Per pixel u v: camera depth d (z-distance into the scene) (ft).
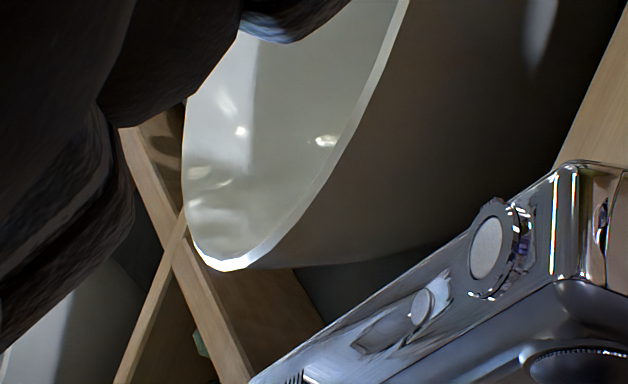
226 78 1.453
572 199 0.588
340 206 1.129
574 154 0.968
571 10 1.156
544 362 0.597
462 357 0.631
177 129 2.023
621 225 0.590
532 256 0.595
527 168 1.199
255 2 0.226
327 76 1.461
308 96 1.455
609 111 0.945
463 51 1.092
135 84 0.217
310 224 1.136
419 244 1.237
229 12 0.221
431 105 1.097
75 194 0.213
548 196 0.597
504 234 0.612
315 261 1.214
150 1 0.210
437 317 0.651
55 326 1.876
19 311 0.222
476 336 0.621
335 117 1.447
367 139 1.088
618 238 0.587
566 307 0.575
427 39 1.073
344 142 1.084
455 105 1.108
